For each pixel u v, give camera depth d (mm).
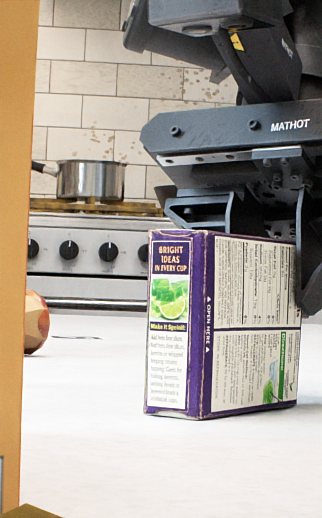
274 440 421
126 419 465
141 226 2195
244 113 527
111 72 2770
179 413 473
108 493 303
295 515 284
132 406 514
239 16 470
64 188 2285
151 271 476
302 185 529
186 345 469
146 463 355
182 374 470
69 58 2753
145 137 545
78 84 2761
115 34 2764
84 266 2185
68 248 2146
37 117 2753
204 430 441
